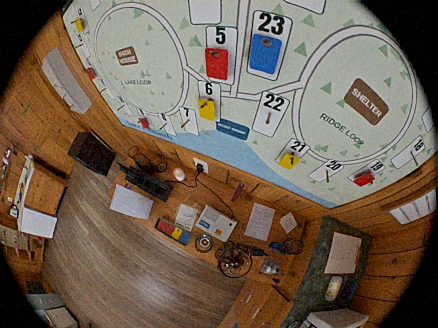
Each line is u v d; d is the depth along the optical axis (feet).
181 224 2.152
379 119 0.300
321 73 0.377
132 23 0.388
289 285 1.619
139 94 1.095
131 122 1.770
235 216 2.199
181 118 1.214
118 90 1.132
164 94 0.989
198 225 2.013
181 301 3.310
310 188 1.224
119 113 1.657
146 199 2.063
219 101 0.855
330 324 0.454
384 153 0.388
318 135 0.685
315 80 0.426
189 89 0.853
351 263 1.182
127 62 0.733
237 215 2.205
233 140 1.182
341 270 1.180
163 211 2.250
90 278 3.237
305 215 2.060
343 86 0.350
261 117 0.819
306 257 1.687
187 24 0.404
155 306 3.135
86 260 3.598
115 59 0.709
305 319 0.916
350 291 0.861
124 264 3.782
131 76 0.884
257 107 0.763
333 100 0.446
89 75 0.891
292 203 1.878
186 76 0.752
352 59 0.211
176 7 0.304
